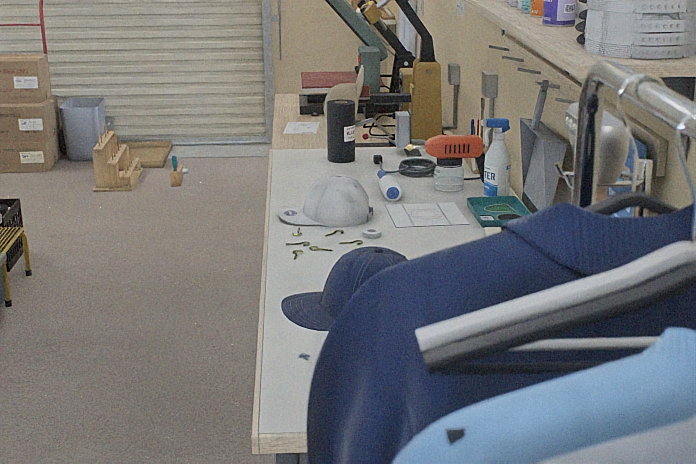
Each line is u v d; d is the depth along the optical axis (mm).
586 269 890
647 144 1952
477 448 644
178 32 7135
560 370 756
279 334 2119
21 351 4116
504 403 647
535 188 2689
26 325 4361
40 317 4441
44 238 5441
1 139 6619
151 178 6547
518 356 925
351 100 3428
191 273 4934
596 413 636
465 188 3128
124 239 5417
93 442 3438
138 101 7277
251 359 4033
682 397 635
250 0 7093
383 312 926
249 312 4478
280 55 7016
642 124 2021
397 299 914
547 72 2699
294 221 2803
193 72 7244
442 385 915
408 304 908
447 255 908
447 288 898
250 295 4664
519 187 3157
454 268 901
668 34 1633
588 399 638
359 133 4261
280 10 7102
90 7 7056
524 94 3058
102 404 3690
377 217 2861
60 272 4958
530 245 897
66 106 7054
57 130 6916
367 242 2661
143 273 4938
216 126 7381
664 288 733
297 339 2095
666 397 635
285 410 1811
